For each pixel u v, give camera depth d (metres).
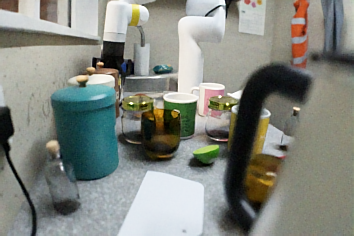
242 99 0.167
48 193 0.274
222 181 0.339
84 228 0.224
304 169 0.075
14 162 0.252
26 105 0.306
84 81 0.309
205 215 0.263
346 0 1.077
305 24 1.412
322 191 0.062
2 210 0.198
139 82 1.372
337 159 0.058
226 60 1.932
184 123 0.475
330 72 0.067
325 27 1.254
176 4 1.652
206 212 0.269
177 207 0.274
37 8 0.544
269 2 1.838
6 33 0.226
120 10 0.591
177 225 0.242
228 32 1.846
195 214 0.262
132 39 1.664
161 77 1.402
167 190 0.309
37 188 0.280
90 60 0.950
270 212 0.097
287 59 1.800
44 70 0.387
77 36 0.598
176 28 1.723
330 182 0.060
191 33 0.708
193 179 0.343
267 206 0.106
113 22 0.600
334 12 1.145
